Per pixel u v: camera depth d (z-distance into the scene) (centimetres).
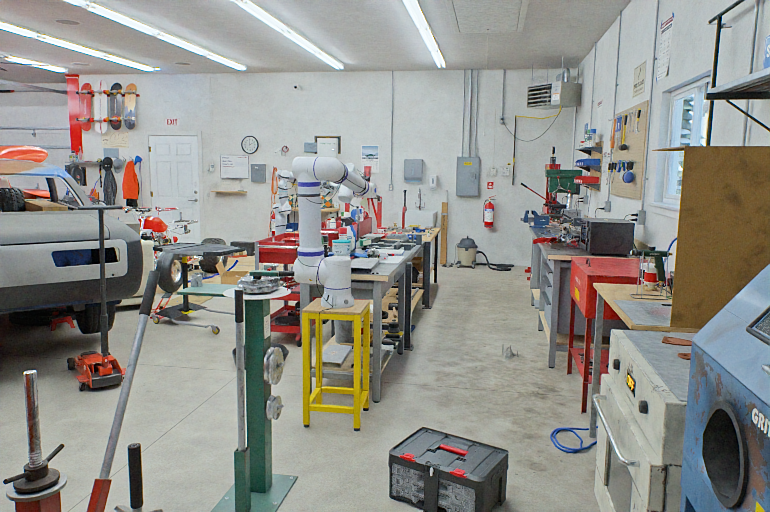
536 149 934.3
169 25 670.1
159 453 319.7
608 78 645.2
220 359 476.0
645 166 464.2
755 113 278.2
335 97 977.6
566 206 788.6
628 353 203.2
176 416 367.0
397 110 963.2
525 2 552.8
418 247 599.6
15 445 327.2
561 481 296.6
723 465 124.9
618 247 445.7
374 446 330.7
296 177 348.5
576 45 745.3
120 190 1065.4
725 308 137.6
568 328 463.7
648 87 474.5
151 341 522.3
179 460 312.4
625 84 559.2
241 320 252.2
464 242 927.2
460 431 351.2
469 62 871.7
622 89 571.6
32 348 498.6
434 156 962.7
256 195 1023.1
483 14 597.8
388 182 981.1
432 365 468.4
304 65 917.1
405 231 741.6
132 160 1051.5
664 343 213.2
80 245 398.9
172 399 393.5
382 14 607.7
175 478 294.4
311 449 326.2
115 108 1036.2
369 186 389.1
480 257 971.6
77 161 1061.3
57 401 388.1
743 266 235.4
